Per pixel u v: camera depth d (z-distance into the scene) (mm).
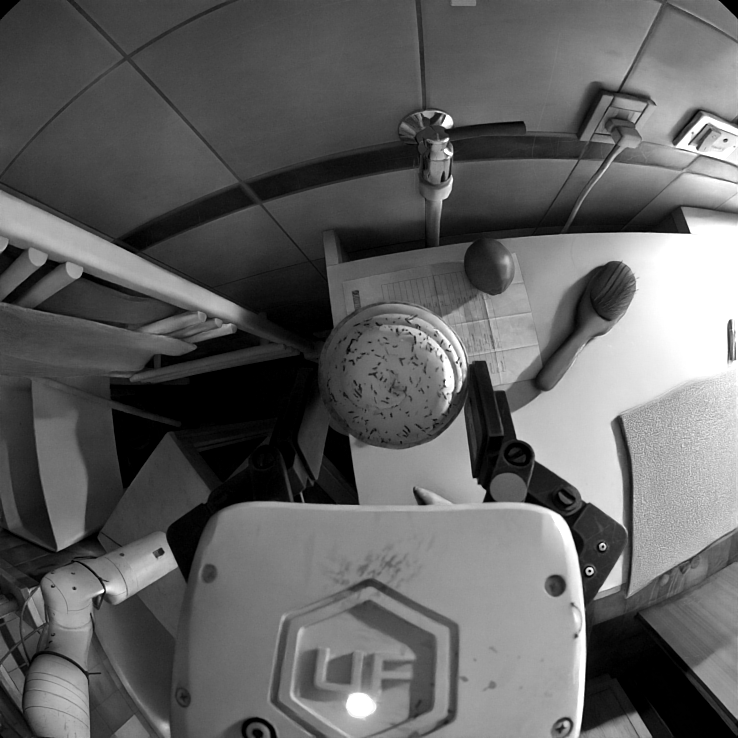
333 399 125
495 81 204
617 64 149
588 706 859
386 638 56
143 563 484
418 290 430
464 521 74
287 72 183
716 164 236
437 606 60
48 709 109
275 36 145
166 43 121
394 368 112
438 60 184
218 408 1441
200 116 205
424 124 251
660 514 354
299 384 135
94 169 211
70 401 758
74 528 663
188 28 116
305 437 125
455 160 326
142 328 440
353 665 52
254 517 81
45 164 169
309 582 67
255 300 704
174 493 596
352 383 115
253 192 339
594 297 375
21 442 803
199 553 75
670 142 231
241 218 385
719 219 351
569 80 186
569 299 400
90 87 125
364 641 56
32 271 177
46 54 72
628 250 387
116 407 834
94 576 369
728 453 334
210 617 61
